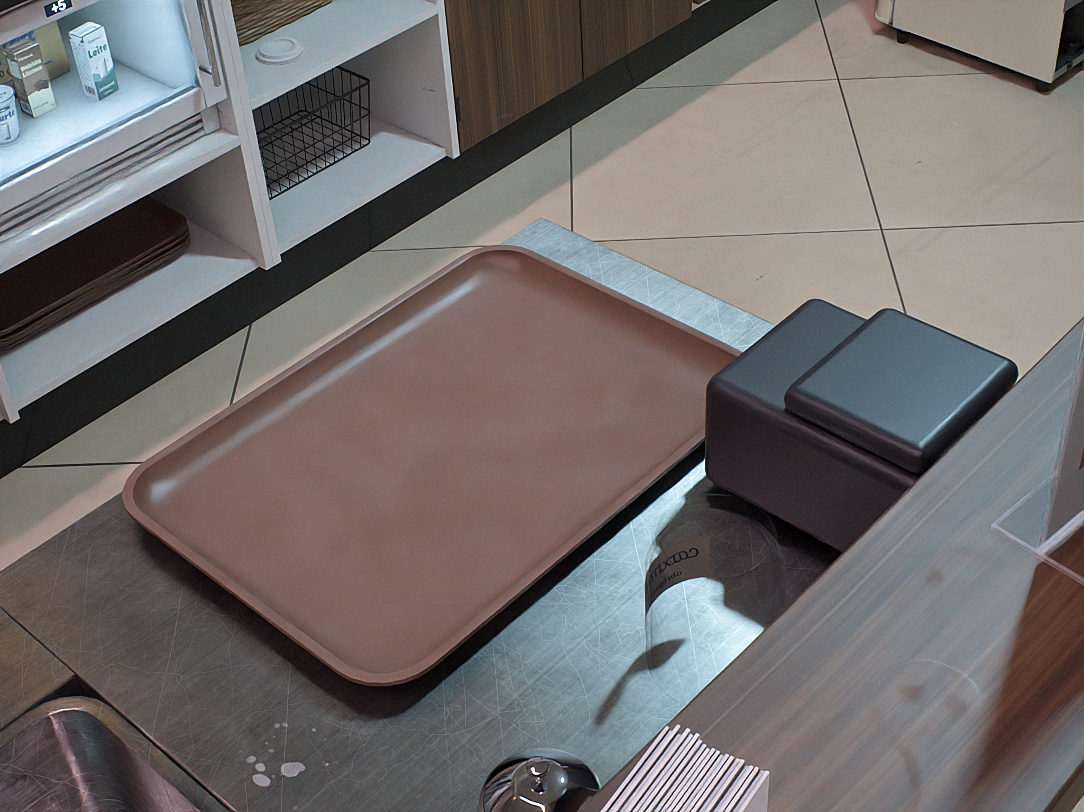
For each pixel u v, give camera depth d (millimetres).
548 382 1278
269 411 1263
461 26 2921
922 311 2798
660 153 3263
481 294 1378
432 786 983
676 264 2952
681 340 1294
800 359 1122
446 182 3134
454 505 1173
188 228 2830
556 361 1299
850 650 823
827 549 1121
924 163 3175
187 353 2796
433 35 2905
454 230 3085
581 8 3164
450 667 1057
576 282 1357
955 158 3183
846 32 3629
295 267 2912
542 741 1005
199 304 2769
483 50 2995
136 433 2664
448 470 1204
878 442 1025
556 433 1229
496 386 1278
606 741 1002
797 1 3765
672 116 3377
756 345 1140
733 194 3127
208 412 2696
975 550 873
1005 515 892
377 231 3041
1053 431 945
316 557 1140
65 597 1128
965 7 3382
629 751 995
